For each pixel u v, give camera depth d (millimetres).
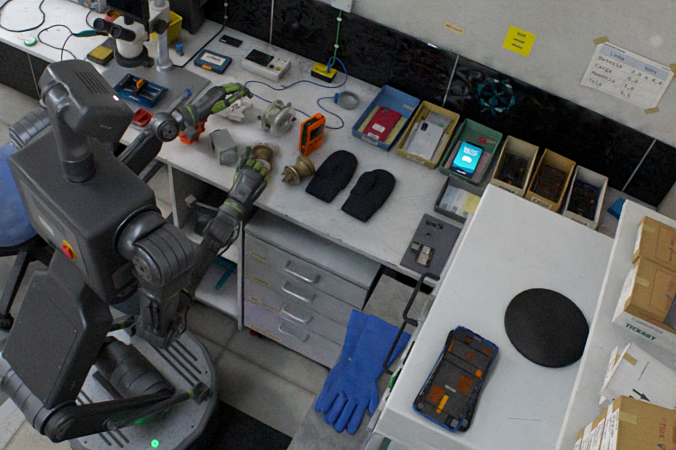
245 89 1803
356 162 1933
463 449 1016
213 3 2204
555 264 1221
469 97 2028
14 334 1590
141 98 1974
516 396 1057
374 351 1584
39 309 1541
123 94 1975
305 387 2432
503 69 1913
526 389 1066
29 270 2569
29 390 1582
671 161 1860
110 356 2014
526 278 1195
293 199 1846
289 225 2020
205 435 2109
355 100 2105
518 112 1986
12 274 2413
